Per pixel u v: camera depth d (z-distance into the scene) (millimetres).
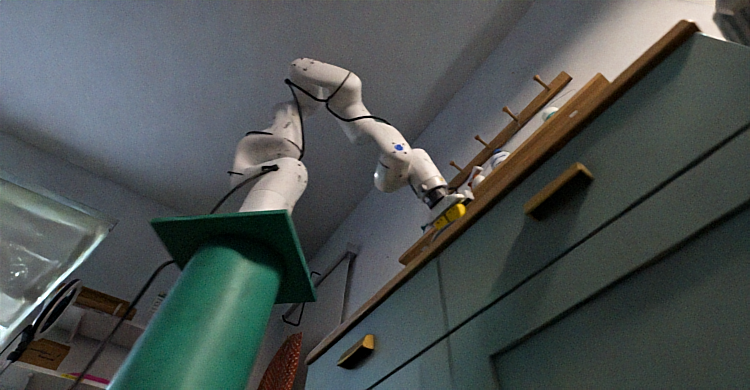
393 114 2256
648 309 316
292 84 916
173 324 436
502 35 1988
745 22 471
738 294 271
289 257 602
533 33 1728
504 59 1851
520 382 382
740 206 294
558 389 346
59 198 2267
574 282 382
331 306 1990
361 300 1793
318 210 2706
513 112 1506
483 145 1574
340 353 746
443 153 1882
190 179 2526
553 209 460
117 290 2094
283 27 1949
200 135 2325
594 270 370
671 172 356
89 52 2013
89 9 1886
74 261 2078
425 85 2149
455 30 1970
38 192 2238
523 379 381
